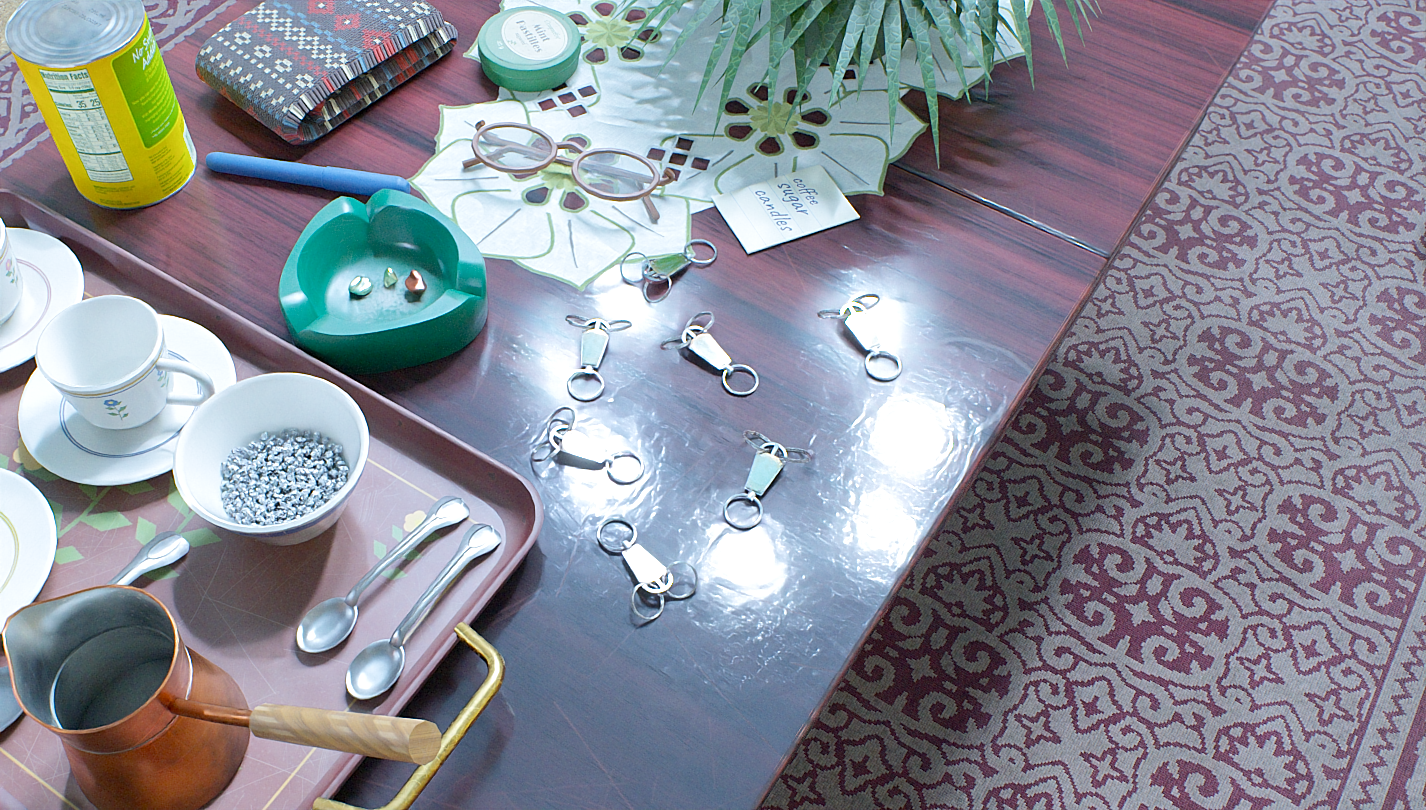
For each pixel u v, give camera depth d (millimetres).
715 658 549
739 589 568
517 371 642
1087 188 712
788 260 683
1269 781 1128
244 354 643
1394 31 1728
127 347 616
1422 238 1505
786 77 769
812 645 552
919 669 1195
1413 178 1564
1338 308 1444
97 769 474
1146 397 1375
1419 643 1203
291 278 634
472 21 806
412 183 721
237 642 552
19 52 633
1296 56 1701
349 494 542
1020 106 752
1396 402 1367
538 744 528
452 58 785
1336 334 1422
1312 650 1200
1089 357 1409
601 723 533
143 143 681
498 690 510
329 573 571
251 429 583
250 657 548
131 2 656
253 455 581
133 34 639
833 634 555
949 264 680
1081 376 1393
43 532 570
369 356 627
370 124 751
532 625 559
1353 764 1135
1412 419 1353
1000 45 784
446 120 751
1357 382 1383
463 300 624
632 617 561
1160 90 759
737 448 613
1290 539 1270
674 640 554
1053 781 1131
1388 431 1345
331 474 571
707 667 547
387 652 546
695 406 628
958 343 649
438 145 739
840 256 685
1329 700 1171
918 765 1141
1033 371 638
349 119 754
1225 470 1319
